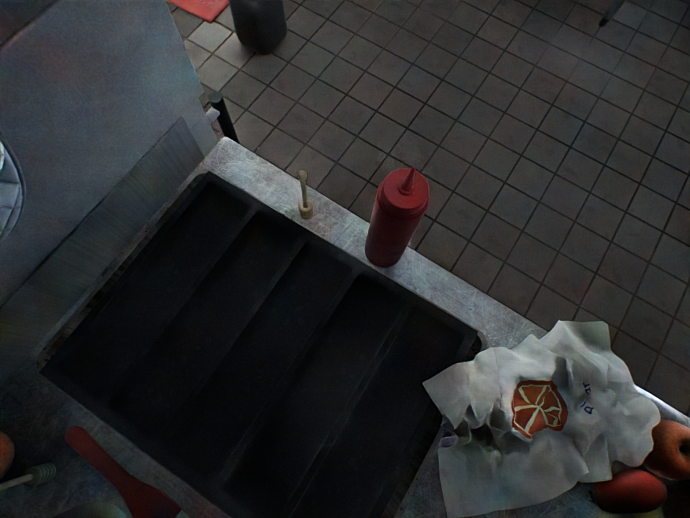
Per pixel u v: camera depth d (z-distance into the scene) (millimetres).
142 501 430
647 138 1658
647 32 1830
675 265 1492
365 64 1747
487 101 1699
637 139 1655
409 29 1811
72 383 445
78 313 474
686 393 1354
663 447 417
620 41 1811
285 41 1777
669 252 1507
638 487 406
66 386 442
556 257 1497
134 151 500
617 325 1420
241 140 1621
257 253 522
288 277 502
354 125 1652
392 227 395
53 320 545
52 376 445
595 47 1798
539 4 1870
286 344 487
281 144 1618
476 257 1487
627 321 1425
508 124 1666
